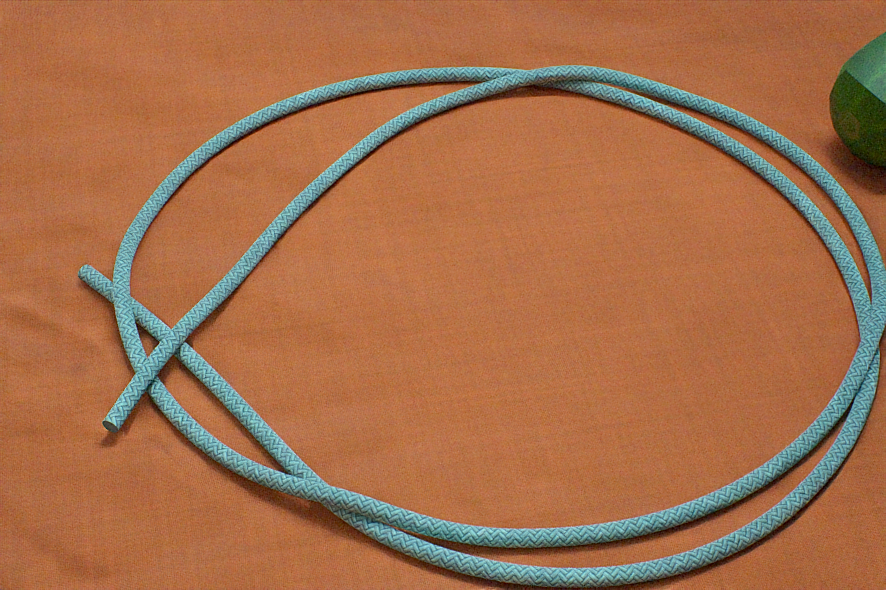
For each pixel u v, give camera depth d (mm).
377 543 384
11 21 541
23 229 464
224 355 429
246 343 432
